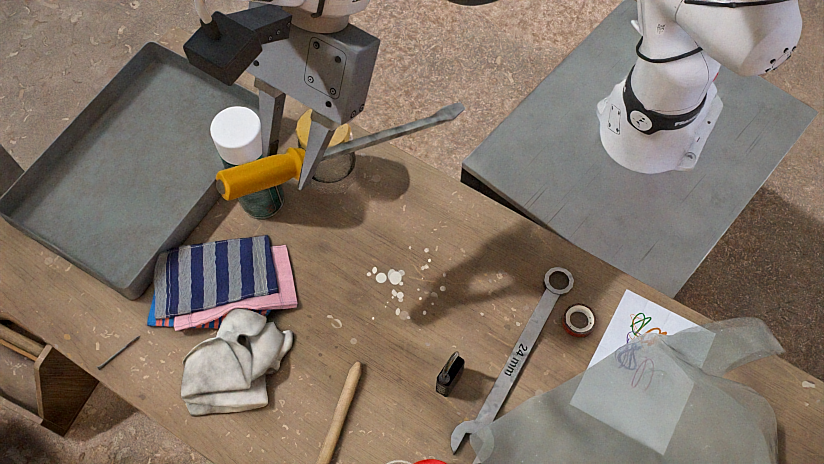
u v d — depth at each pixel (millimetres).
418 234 1078
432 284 1044
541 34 2138
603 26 1386
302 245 1073
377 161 1131
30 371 1726
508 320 1021
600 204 1227
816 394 972
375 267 1055
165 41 1234
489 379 986
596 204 1228
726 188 1237
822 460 936
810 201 1905
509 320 1021
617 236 1202
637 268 1178
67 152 1134
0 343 1737
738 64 936
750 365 989
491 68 2096
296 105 1176
